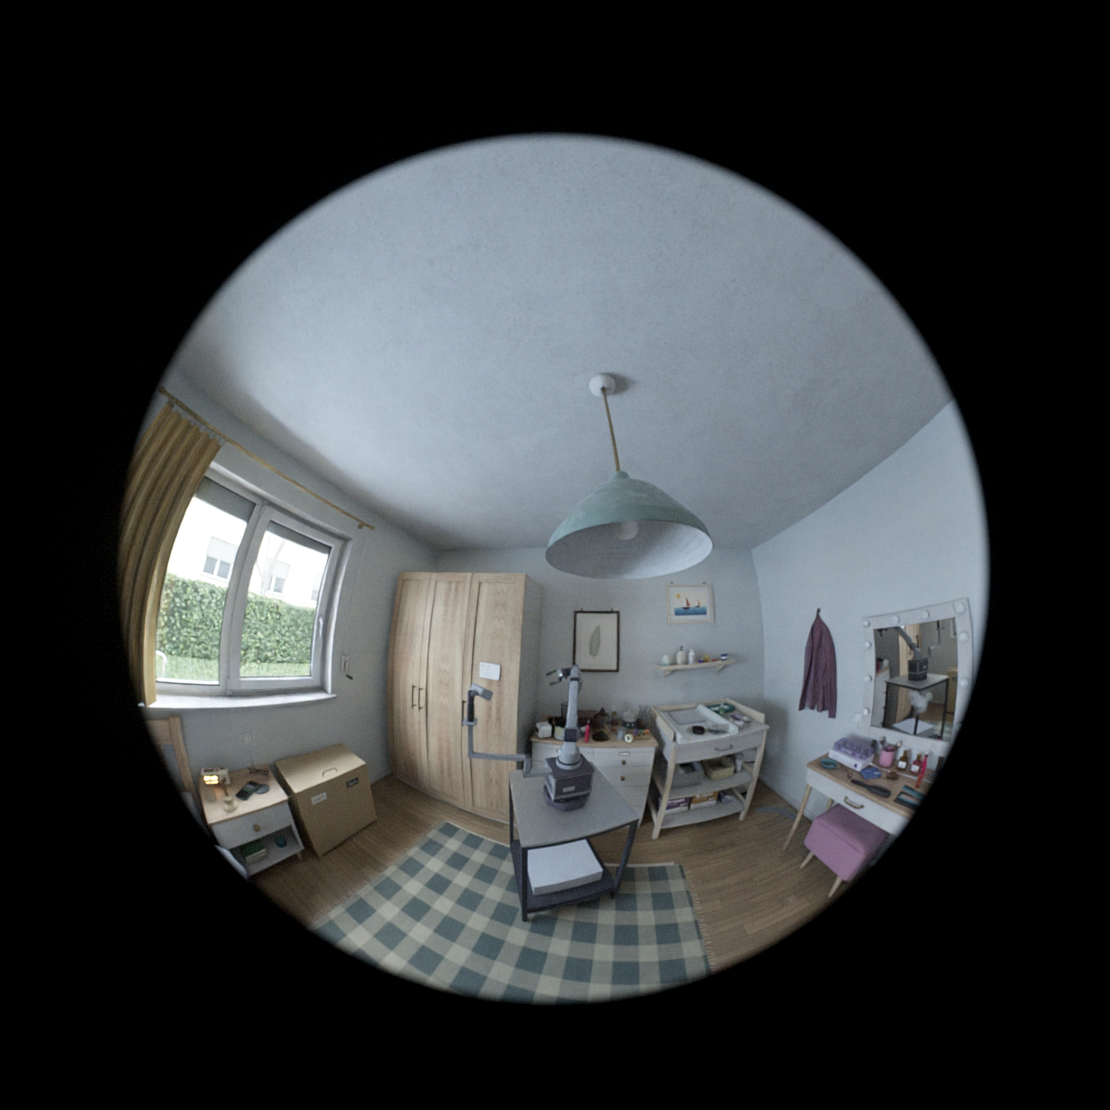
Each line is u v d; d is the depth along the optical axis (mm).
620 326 359
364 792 630
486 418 718
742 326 238
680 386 507
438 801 1011
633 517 236
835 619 708
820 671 729
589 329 381
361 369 391
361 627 1273
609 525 492
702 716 1229
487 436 813
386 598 1561
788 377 301
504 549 2201
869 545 455
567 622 1883
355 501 1205
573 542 467
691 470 904
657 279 205
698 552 355
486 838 751
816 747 542
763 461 701
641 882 380
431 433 761
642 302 277
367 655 1291
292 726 536
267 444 457
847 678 510
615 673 1682
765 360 296
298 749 506
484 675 1278
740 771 841
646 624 1760
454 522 1631
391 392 522
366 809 571
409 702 1295
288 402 352
